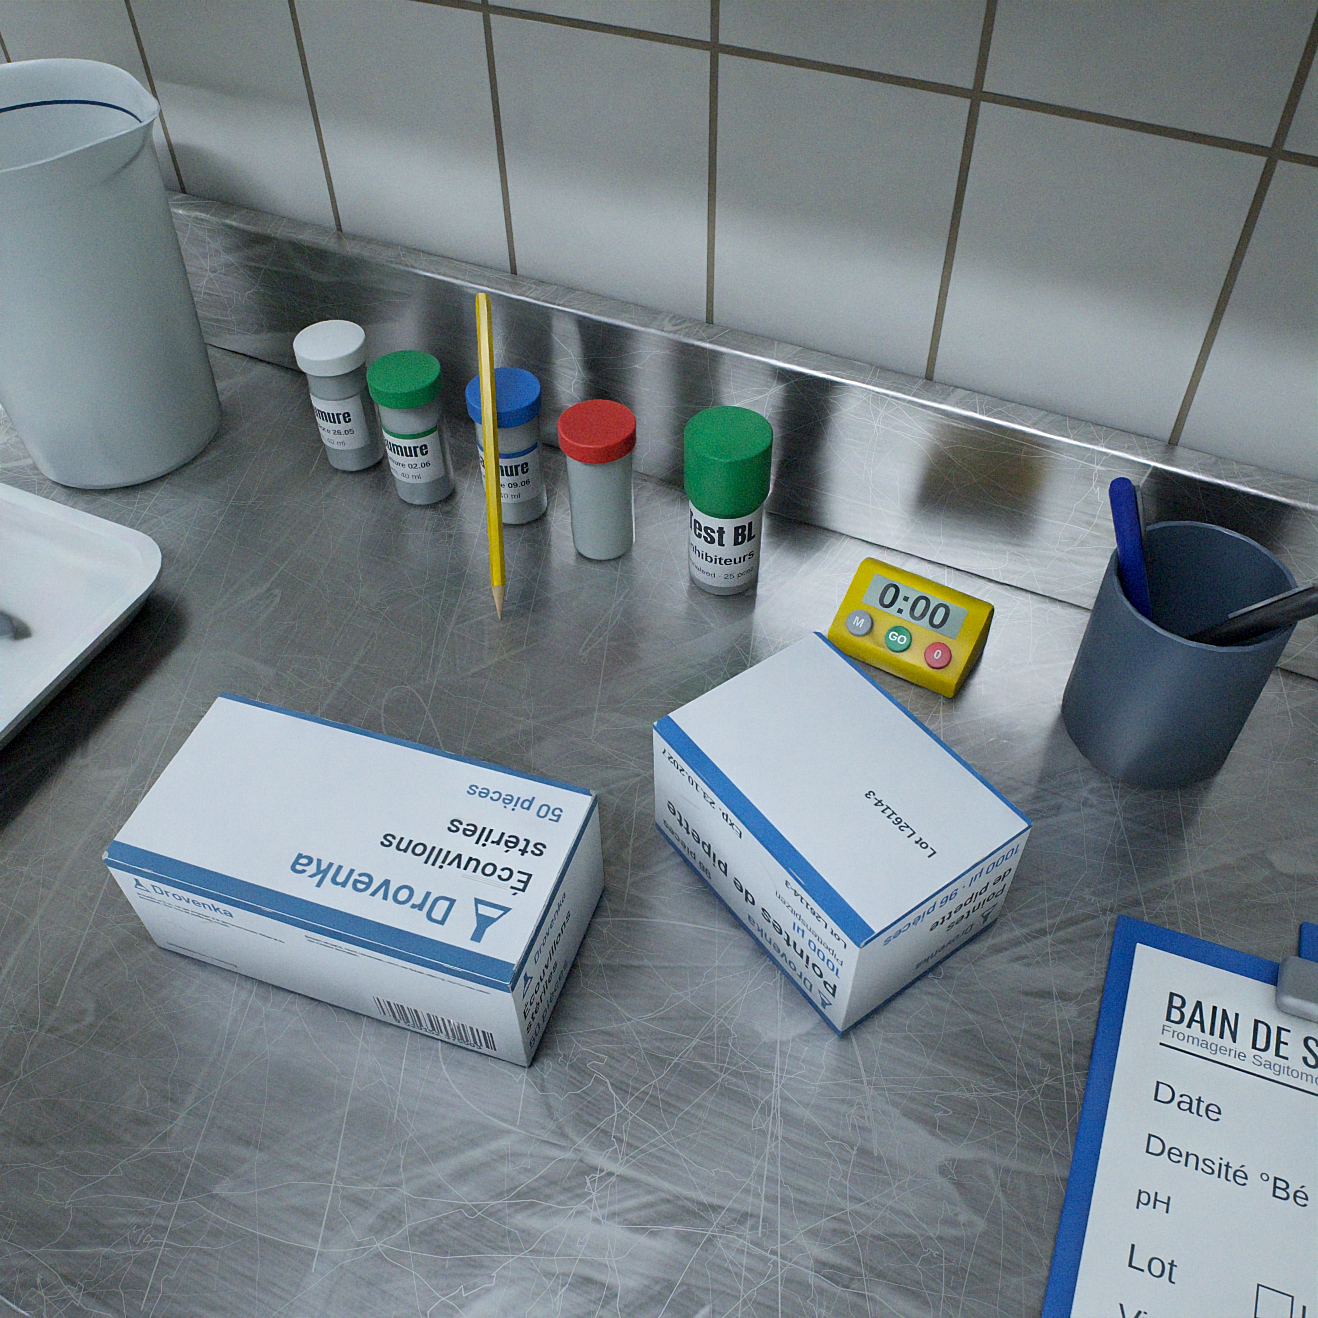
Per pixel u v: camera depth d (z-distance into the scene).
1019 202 0.532
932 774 0.478
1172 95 0.475
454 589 0.659
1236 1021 0.481
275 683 0.616
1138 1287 0.416
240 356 0.811
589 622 0.641
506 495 0.675
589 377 0.686
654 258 0.639
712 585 0.647
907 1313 0.417
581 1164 0.454
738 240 0.609
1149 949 0.503
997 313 0.573
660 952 0.513
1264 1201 0.434
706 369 0.645
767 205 0.588
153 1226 0.440
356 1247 0.435
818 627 0.636
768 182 0.580
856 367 0.618
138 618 0.649
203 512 0.705
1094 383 0.575
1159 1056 0.472
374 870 0.459
